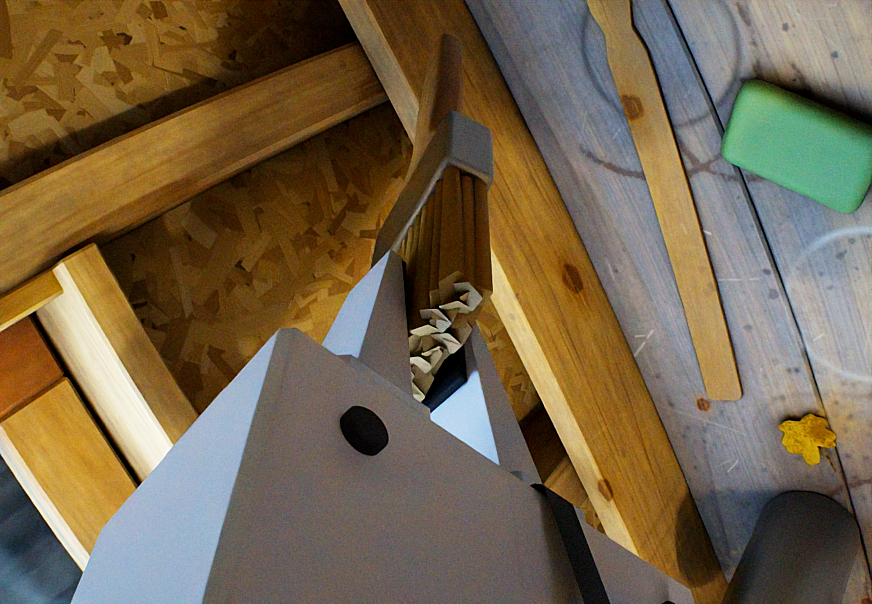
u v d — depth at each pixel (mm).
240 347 415
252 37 455
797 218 402
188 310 397
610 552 107
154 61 405
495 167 460
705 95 403
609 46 418
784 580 424
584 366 487
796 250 412
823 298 414
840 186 358
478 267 154
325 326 457
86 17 380
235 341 414
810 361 440
